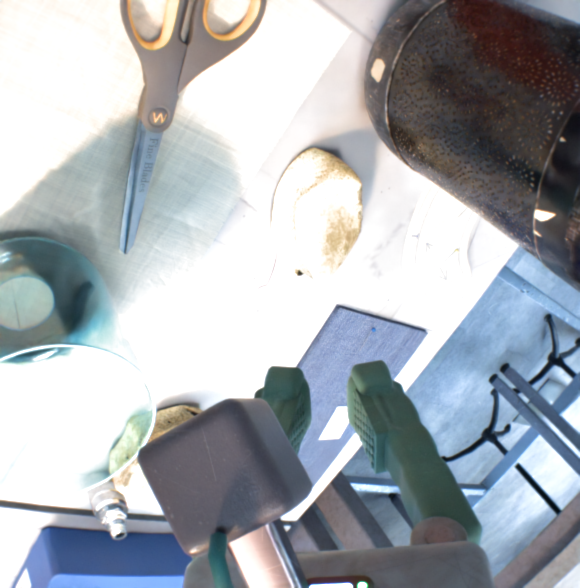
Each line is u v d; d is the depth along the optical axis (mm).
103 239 390
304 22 363
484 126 301
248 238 446
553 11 444
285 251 455
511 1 329
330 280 509
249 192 423
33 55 301
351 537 721
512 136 285
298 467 121
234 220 431
